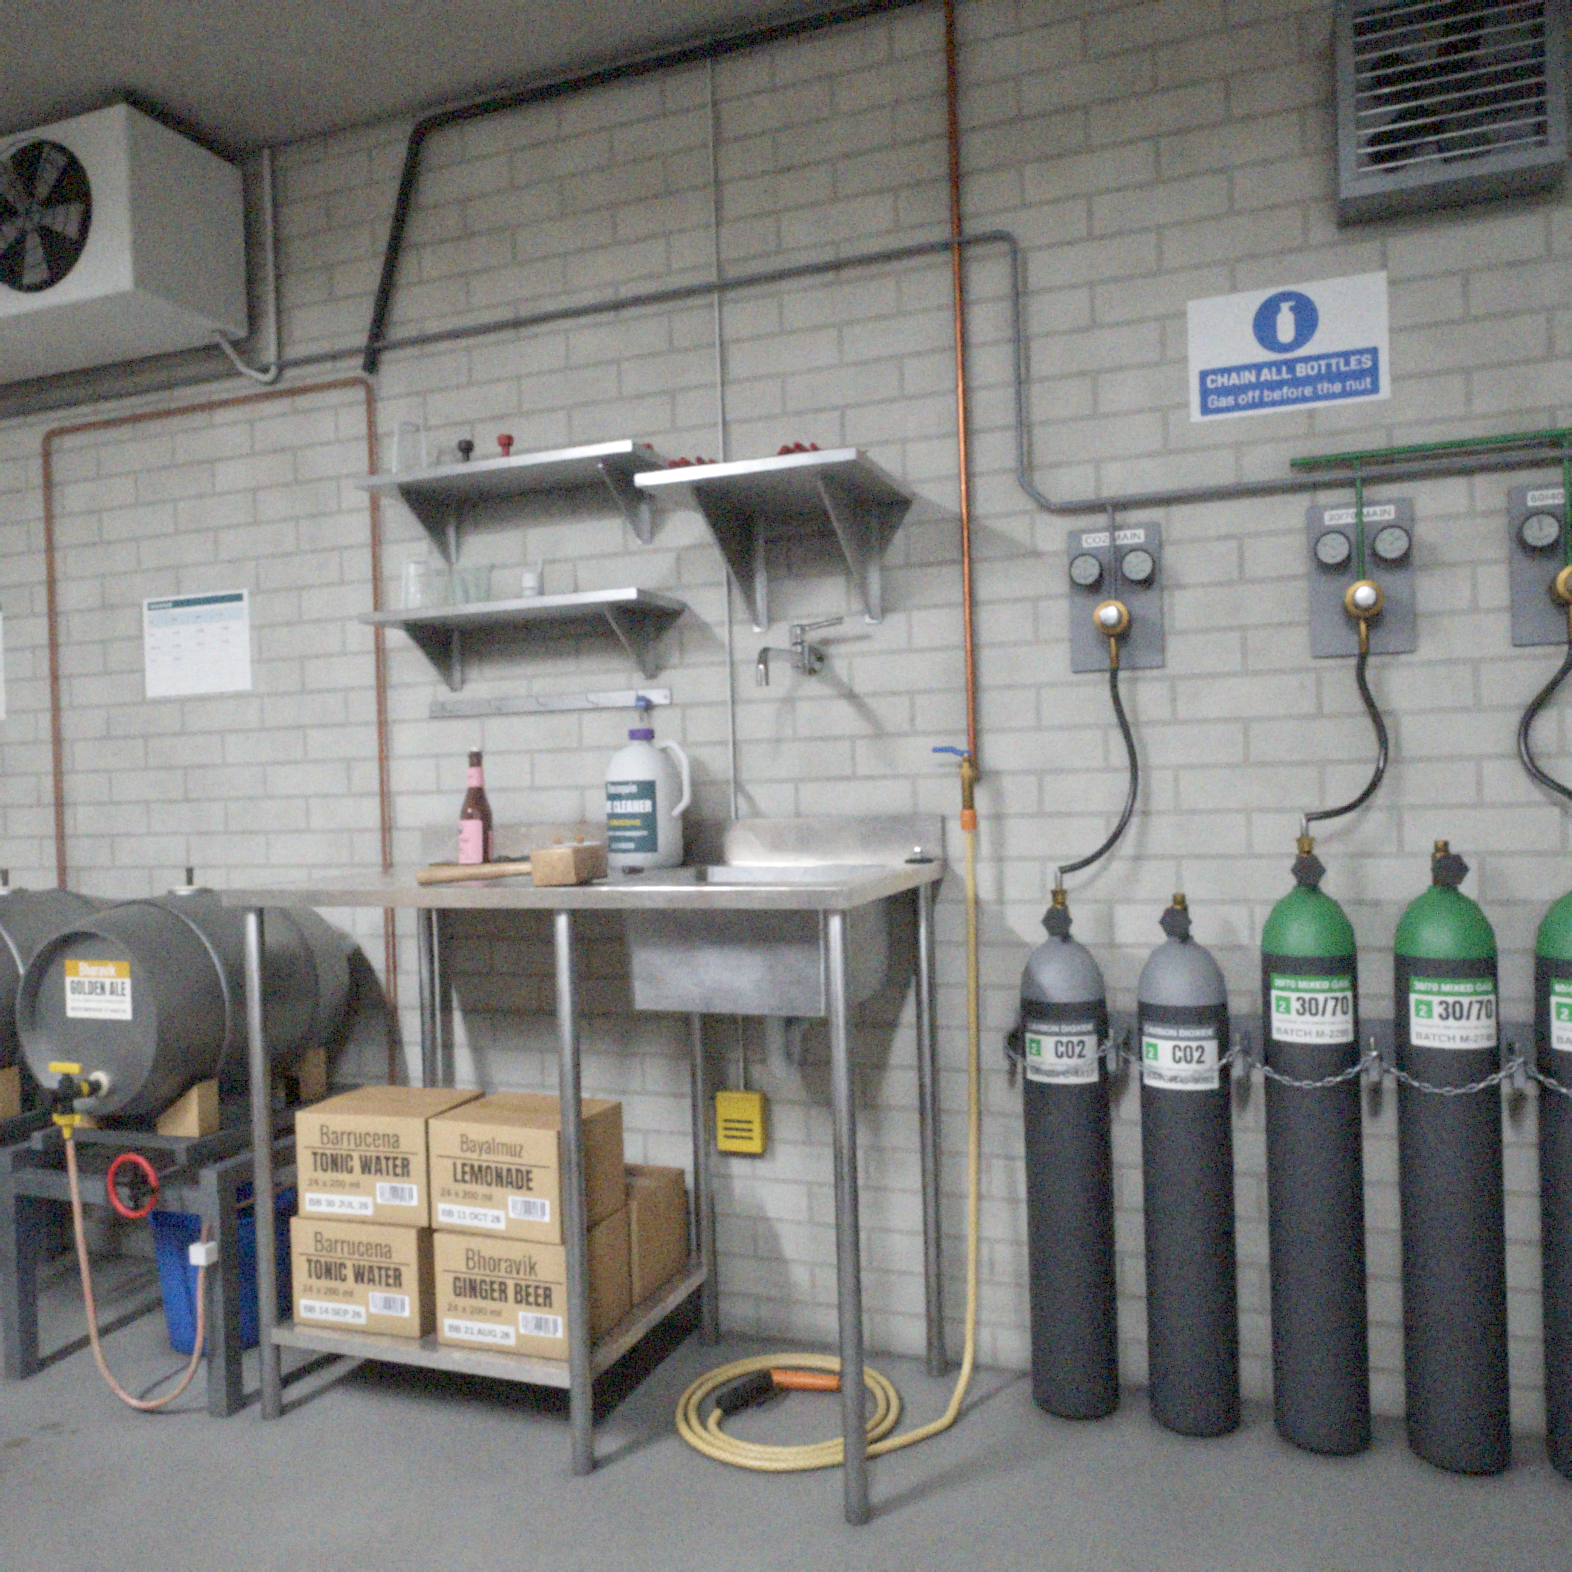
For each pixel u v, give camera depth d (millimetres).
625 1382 2273
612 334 2505
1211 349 2120
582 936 2556
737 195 2408
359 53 2438
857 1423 1811
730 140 2411
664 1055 2498
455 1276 2079
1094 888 2205
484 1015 2639
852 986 1990
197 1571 1756
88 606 2994
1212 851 2137
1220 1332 2012
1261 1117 2119
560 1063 1965
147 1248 2971
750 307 2404
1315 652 2068
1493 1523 1769
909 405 2301
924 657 2301
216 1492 1955
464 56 2459
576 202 2527
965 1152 2294
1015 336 2208
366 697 2725
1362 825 2057
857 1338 1812
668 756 2336
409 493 2512
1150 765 2169
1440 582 2011
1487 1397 1876
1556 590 1900
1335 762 2069
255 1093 2171
